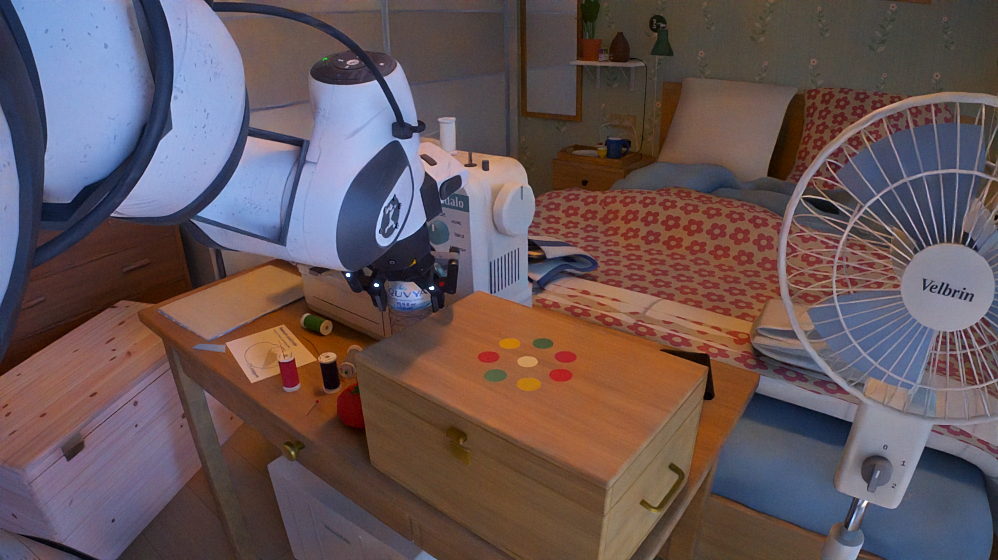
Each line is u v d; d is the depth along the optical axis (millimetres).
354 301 916
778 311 1052
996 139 1952
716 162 2410
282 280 1151
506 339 618
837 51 2262
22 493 1105
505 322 654
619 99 3006
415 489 608
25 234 90
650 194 1859
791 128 2465
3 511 1191
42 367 1460
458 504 561
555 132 3323
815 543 860
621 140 2858
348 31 2379
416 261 609
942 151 1961
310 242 420
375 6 2454
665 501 496
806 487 864
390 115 448
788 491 881
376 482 634
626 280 1488
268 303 1054
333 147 419
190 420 1126
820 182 2143
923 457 870
